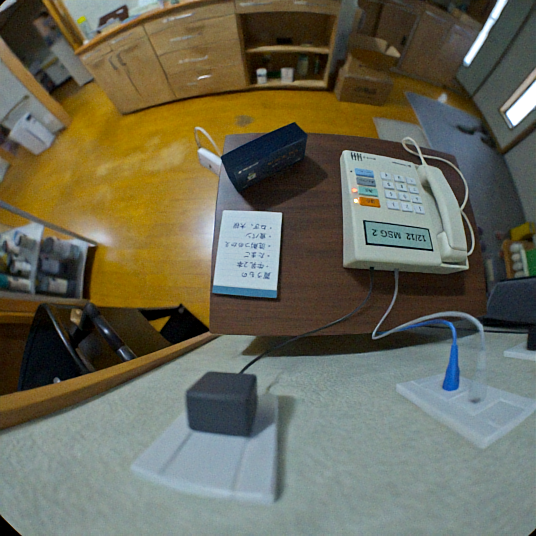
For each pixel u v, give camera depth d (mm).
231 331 290
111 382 149
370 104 1339
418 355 271
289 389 199
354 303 293
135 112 1426
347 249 280
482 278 290
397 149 344
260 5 662
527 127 799
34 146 1311
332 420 132
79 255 1064
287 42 1026
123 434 87
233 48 973
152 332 550
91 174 1308
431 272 288
